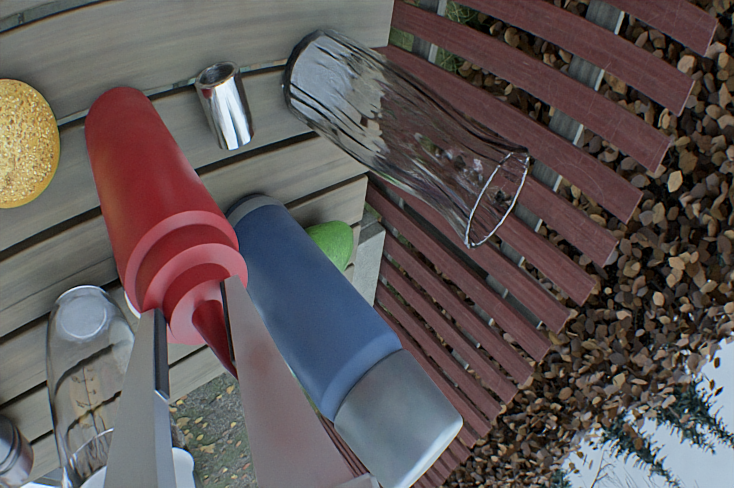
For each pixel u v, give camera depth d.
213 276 0.135
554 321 0.910
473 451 2.438
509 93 1.466
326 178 0.413
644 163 0.616
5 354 0.238
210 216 0.148
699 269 0.992
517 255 0.969
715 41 0.749
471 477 2.559
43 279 0.241
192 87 0.261
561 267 0.849
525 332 1.000
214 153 0.301
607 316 1.402
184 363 0.412
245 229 0.320
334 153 0.400
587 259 1.358
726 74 0.753
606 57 0.607
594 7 0.601
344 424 0.240
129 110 0.192
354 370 0.243
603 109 0.650
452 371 1.318
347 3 0.304
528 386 1.849
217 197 0.327
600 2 0.587
